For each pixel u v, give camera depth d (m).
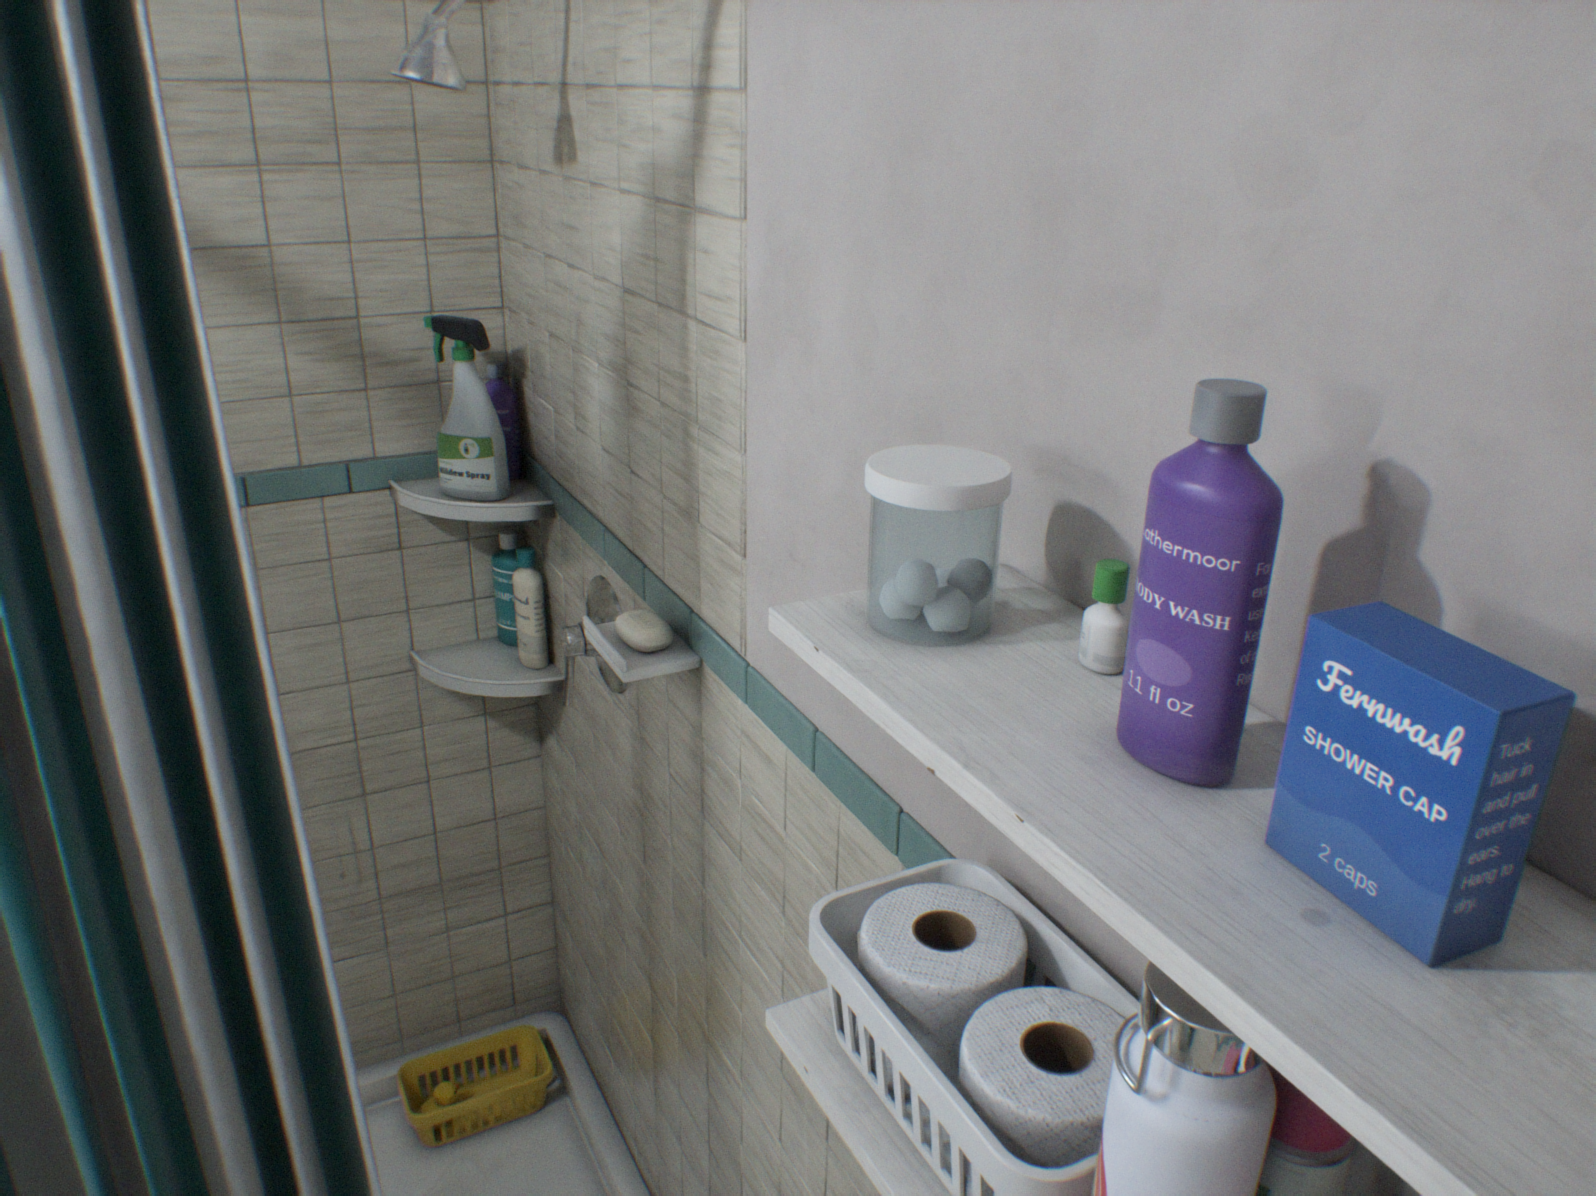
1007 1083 0.678
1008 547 0.822
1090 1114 0.658
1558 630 0.489
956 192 0.807
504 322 1.918
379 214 1.773
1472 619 0.523
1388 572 0.557
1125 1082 0.540
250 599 1.038
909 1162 0.752
